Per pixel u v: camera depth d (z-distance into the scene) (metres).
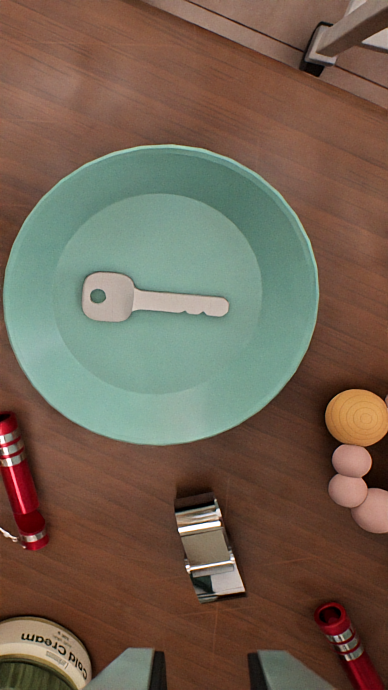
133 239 0.261
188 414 0.275
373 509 0.247
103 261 0.267
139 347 0.277
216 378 0.275
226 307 0.261
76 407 0.280
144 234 0.259
